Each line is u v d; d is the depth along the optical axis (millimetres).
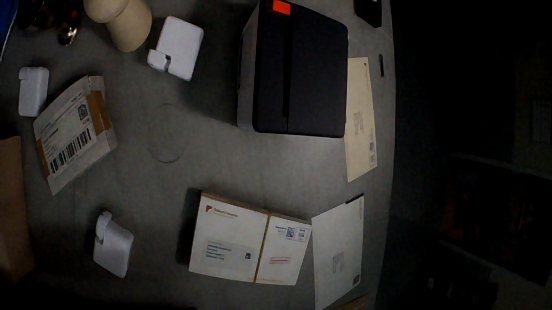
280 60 237
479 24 1582
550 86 695
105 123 213
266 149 362
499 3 1157
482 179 2445
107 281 260
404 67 1675
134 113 266
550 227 1438
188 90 298
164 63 257
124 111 258
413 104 1788
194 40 265
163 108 285
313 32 251
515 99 1261
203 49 299
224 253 321
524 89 1105
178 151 302
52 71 184
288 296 420
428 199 2168
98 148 204
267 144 362
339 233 455
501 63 1392
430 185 2150
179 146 302
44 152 159
